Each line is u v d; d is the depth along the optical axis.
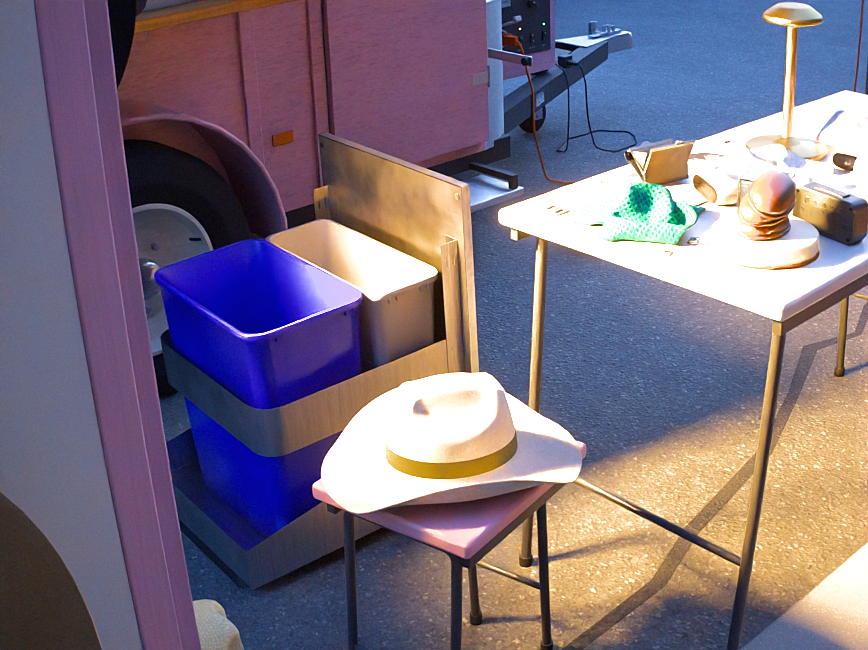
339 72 3.433
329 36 3.371
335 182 2.680
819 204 1.963
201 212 3.021
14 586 0.787
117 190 0.871
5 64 0.731
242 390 2.281
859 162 2.097
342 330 2.294
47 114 0.767
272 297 2.613
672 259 1.903
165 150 2.920
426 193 2.409
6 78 0.734
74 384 0.836
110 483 0.883
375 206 2.577
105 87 0.840
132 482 0.900
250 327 2.656
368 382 2.344
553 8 4.631
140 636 0.943
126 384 0.875
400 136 3.658
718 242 1.897
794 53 2.311
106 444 0.871
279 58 3.313
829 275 1.825
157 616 0.952
